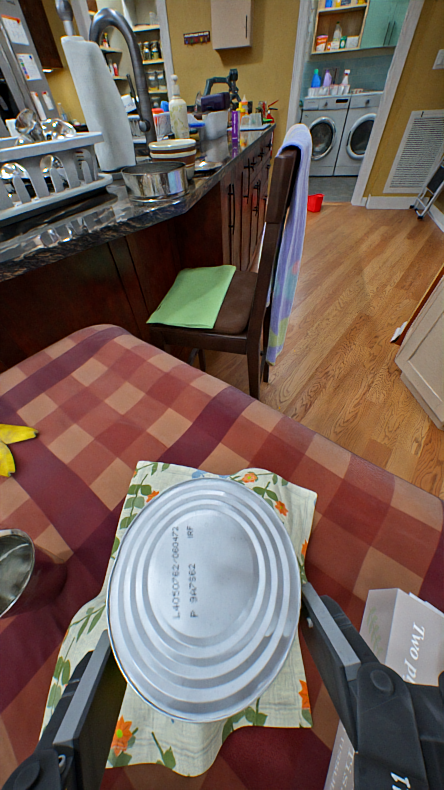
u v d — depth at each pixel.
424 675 0.181
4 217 0.565
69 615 0.258
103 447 0.382
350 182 4.261
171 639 0.087
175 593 0.095
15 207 0.583
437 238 2.607
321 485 0.320
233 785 0.190
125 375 0.468
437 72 2.444
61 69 3.187
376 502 0.301
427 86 2.518
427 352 1.140
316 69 4.198
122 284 0.923
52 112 2.692
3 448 0.382
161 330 0.839
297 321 1.803
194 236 1.185
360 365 1.491
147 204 0.653
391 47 3.846
